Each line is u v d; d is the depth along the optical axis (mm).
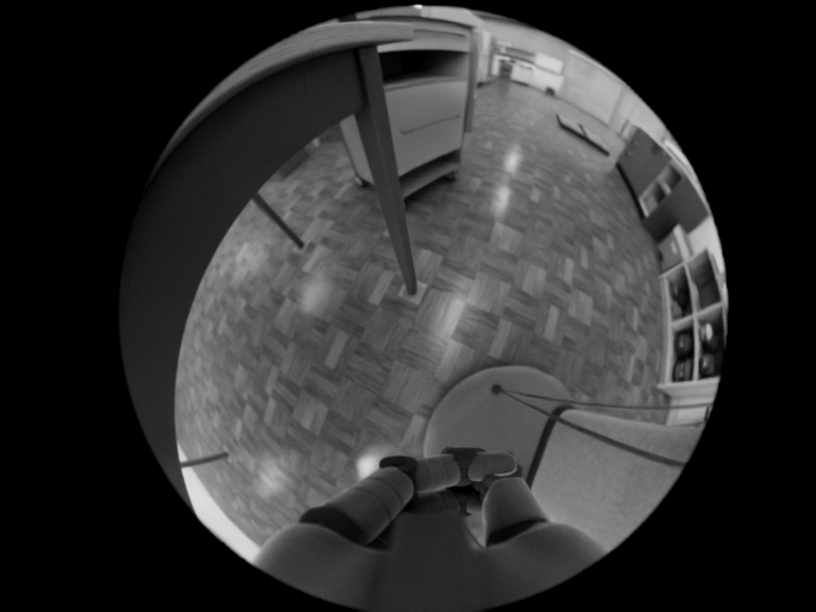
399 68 403
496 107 1415
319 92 76
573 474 238
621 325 669
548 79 2131
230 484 463
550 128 1289
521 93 1973
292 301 774
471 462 93
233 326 758
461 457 96
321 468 570
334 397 659
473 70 344
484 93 1689
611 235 823
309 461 578
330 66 57
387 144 198
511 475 78
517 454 421
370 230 852
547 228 828
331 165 1059
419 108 422
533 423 444
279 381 677
